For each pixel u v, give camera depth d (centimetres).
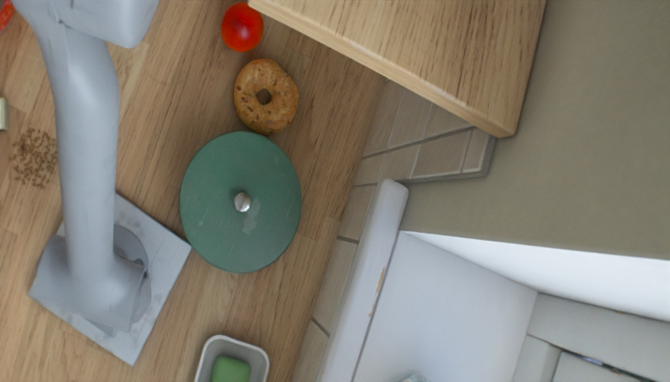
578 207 27.5
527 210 32.2
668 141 22.4
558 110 32.3
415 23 34.0
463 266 53.4
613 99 27.3
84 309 47.1
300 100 69.3
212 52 66.1
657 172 22.5
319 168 69.8
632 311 40.7
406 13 33.9
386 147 62.0
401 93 63.4
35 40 59.3
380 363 50.4
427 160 48.5
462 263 53.4
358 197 66.0
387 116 65.8
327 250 69.7
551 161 31.3
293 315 68.1
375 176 62.3
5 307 57.2
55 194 59.7
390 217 51.2
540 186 31.6
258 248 60.3
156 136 63.7
